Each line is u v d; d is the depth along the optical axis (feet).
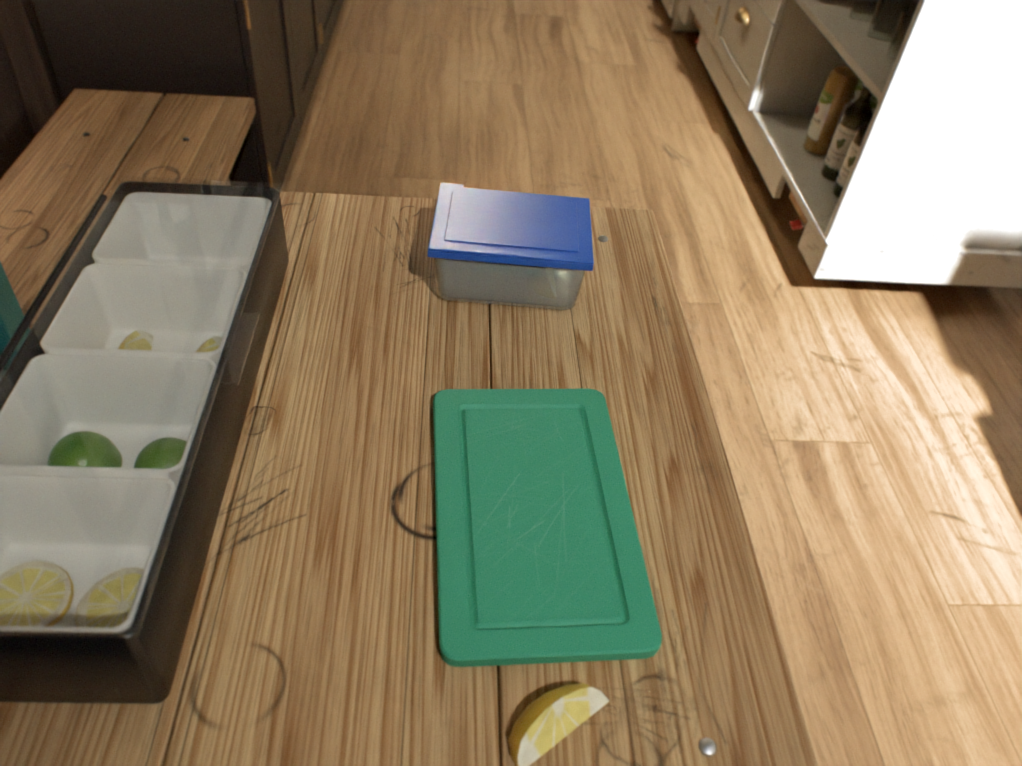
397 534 1.953
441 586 1.814
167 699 1.621
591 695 1.656
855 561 4.963
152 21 5.545
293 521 1.956
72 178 4.703
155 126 5.220
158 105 5.480
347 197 3.022
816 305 6.854
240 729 1.590
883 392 6.117
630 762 1.603
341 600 1.813
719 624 1.843
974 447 5.765
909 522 5.219
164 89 5.886
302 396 2.261
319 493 2.023
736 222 7.720
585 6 11.721
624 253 2.896
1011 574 4.980
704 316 6.621
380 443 2.158
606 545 1.930
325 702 1.643
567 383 2.383
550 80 9.743
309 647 1.726
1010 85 5.524
